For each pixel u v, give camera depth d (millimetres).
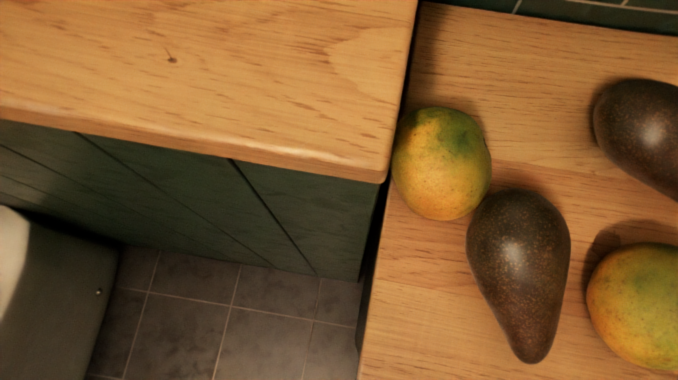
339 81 205
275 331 1100
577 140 368
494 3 391
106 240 1145
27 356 812
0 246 733
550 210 294
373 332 331
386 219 351
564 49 387
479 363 326
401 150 290
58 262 847
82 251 951
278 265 1008
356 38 210
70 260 898
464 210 301
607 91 331
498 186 358
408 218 351
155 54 207
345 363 1084
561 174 361
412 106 374
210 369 1079
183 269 1134
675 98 306
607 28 392
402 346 328
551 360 327
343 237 502
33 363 840
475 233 298
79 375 1039
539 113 373
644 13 375
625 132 314
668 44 389
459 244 347
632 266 291
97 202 563
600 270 308
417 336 330
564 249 290
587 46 388
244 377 1075
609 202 356
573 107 374
